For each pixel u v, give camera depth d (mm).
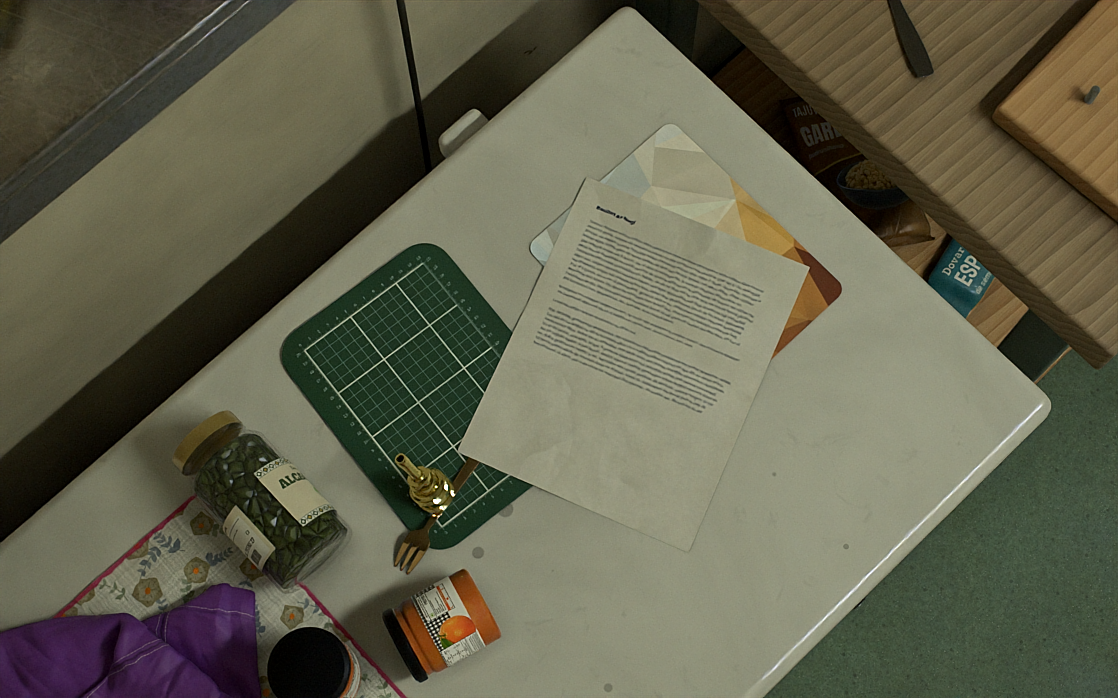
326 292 1497
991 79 1511
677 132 1532
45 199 733
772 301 1485
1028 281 1461
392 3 1492
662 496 1439
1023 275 1462
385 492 1442
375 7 1473
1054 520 2284
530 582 1421
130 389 1703
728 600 1413
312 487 1396
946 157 1491
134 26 719
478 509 1436
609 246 1502
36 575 1429
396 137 1722
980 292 2117
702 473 1444
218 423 1395
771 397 1462
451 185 1523
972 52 1519
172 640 1396
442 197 1520
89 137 721
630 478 1444
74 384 1597
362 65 1540
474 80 1761
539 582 1420
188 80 746
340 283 1499
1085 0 1532
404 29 1476
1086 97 1467
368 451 1452
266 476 1373
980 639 2241
